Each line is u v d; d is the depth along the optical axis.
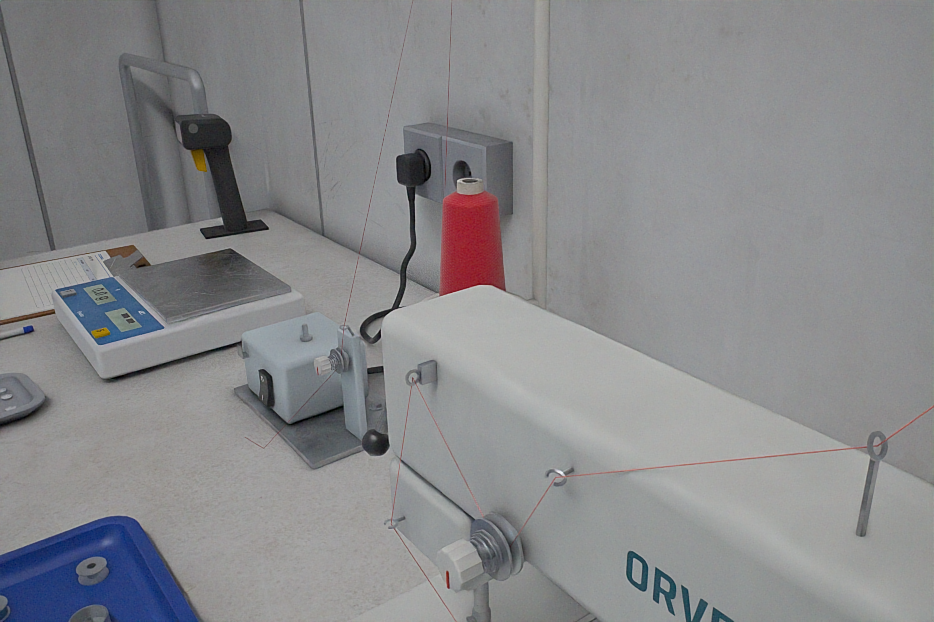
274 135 1.430
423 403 0.327
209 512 0.673
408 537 0.370
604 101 0.786
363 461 0.735
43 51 1.667
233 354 0.945
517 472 0.284
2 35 1.618
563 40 0.810
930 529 0.203
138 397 0.857
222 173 1.336
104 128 1.777
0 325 1.043
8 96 1.654
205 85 1.641
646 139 0.756
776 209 0.664
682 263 0.758
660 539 0.233
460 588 0.279
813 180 0.632
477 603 0.390
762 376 0.717
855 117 0.593
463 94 0.963
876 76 0.574
